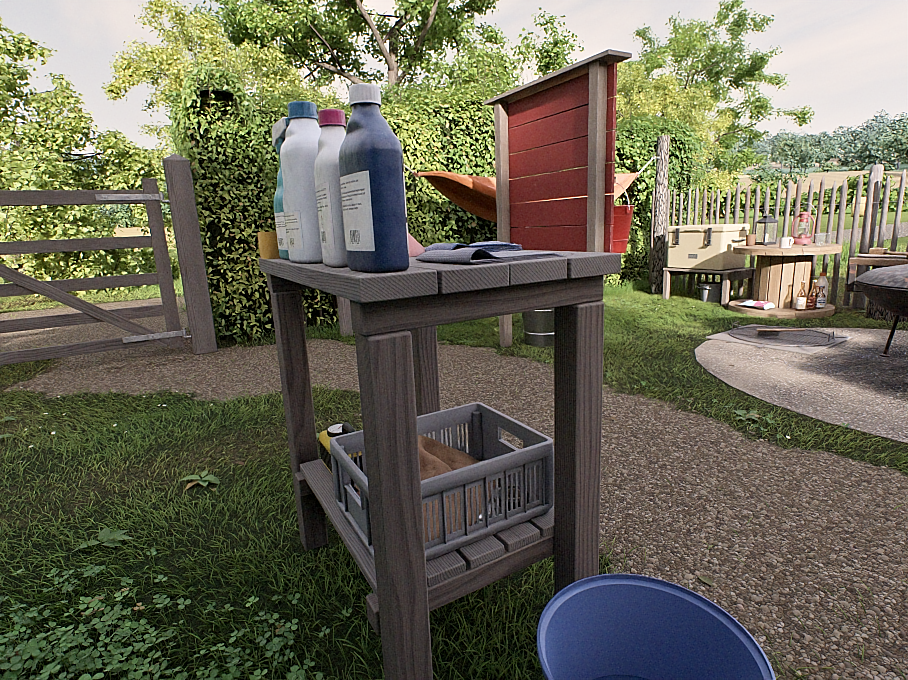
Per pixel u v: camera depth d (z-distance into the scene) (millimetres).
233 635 983
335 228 730
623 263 5604
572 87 2528
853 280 2483
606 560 1192
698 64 22147
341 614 1063
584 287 804
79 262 7395
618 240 2581
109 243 3141
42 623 1076
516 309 743
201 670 922
